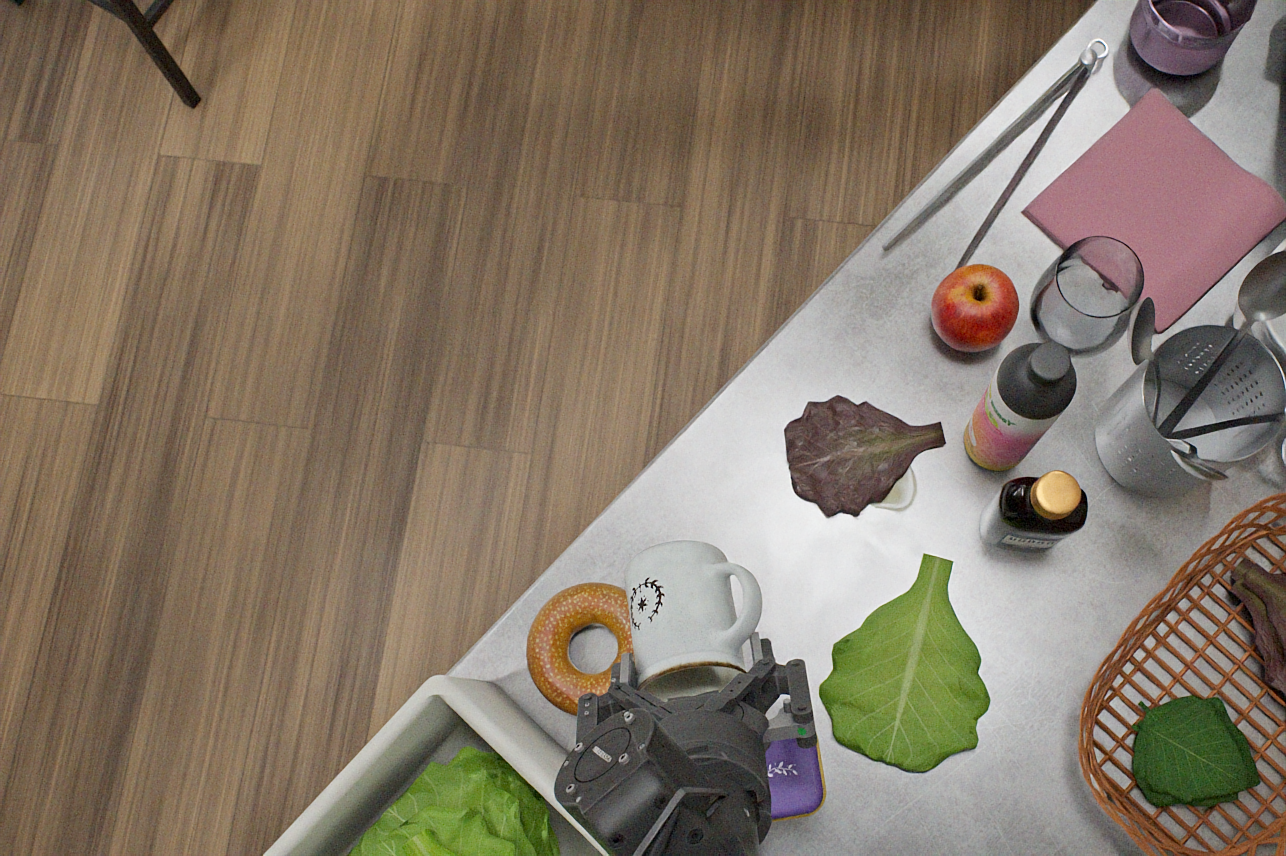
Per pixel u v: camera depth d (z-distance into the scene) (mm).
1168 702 869
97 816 1725
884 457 916
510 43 1957
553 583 911
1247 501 905
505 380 1838
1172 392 922
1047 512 770
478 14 1970
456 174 1912
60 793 1734
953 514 911
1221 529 902
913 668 884
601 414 1822
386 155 1923
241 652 1766
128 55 1978
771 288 1854
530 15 1966
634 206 1890
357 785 768
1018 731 877
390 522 1799
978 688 870
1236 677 879
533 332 1853
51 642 1780
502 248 1883
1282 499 850
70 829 1723
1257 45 982
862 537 910
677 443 931
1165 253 940
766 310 1846
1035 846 860
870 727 876
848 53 1931
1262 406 832
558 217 1891
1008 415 767
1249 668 880
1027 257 952
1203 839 853
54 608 1790
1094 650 887
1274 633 868
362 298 1874
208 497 1817
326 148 1930
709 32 1948
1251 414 849
